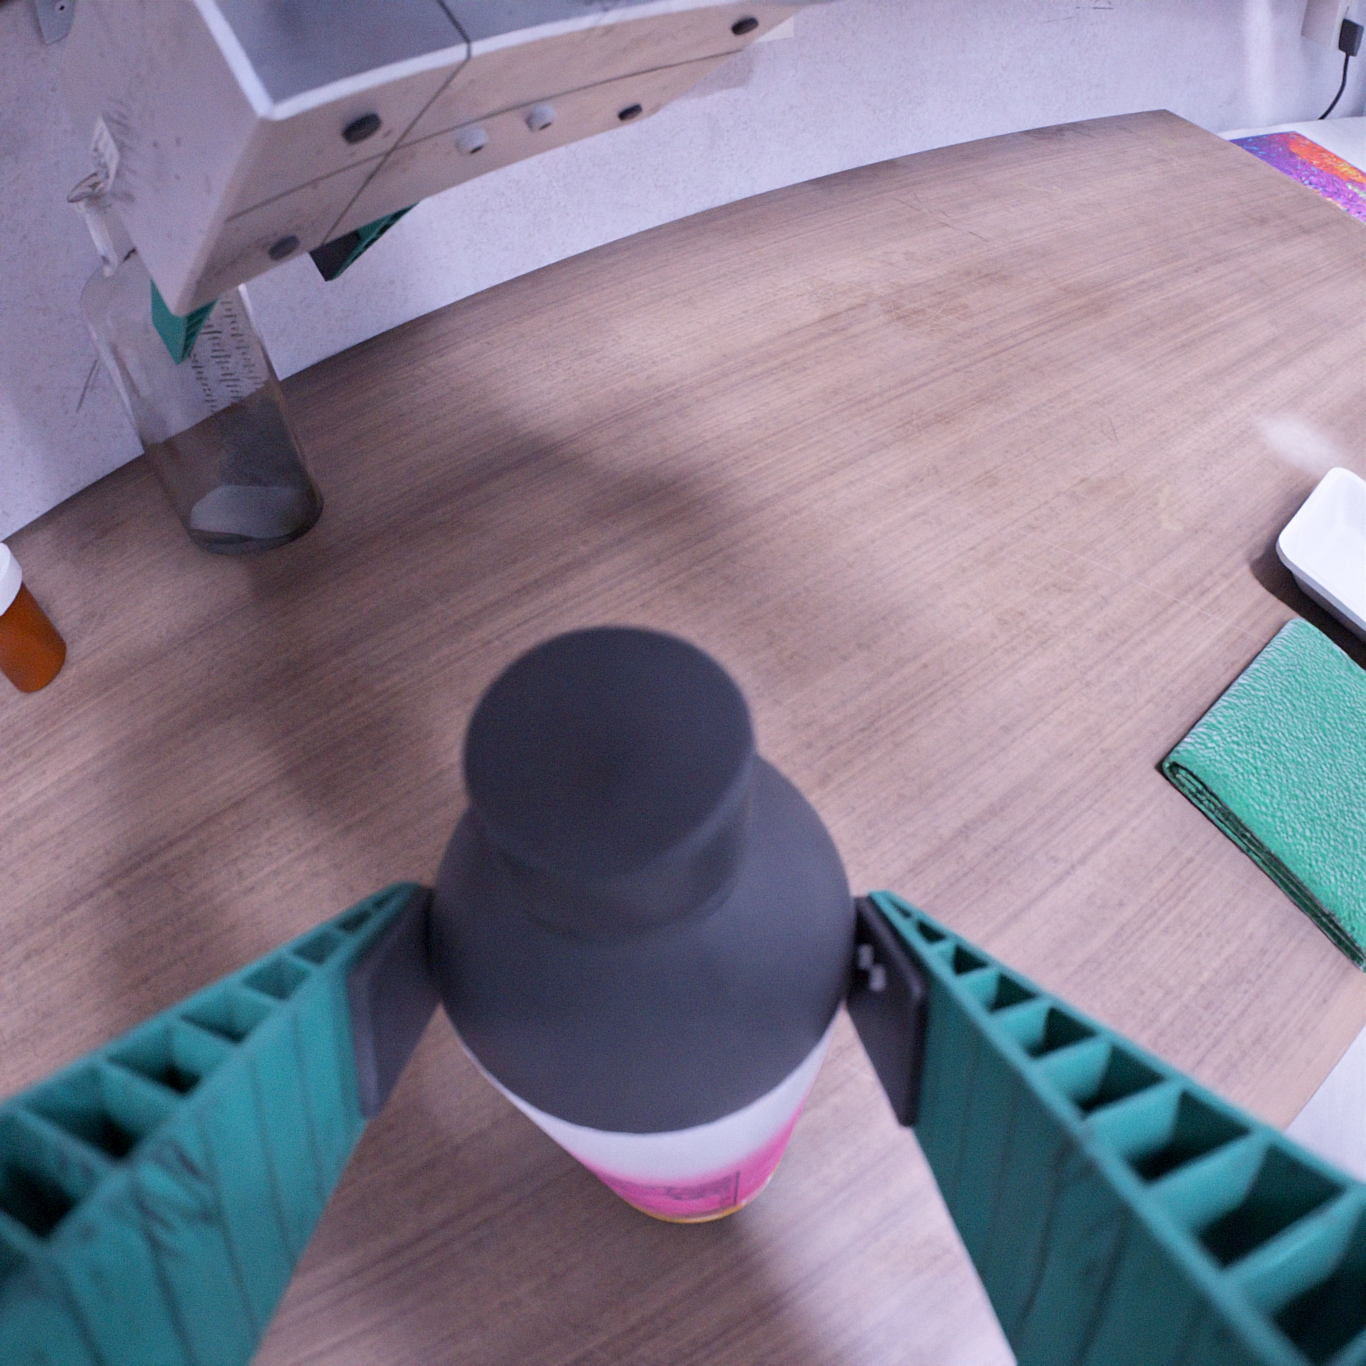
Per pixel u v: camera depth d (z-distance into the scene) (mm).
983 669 344
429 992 114
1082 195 578
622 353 458
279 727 335
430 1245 233
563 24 120
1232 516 391
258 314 430
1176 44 665
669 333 468
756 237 527
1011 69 597
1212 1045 259
